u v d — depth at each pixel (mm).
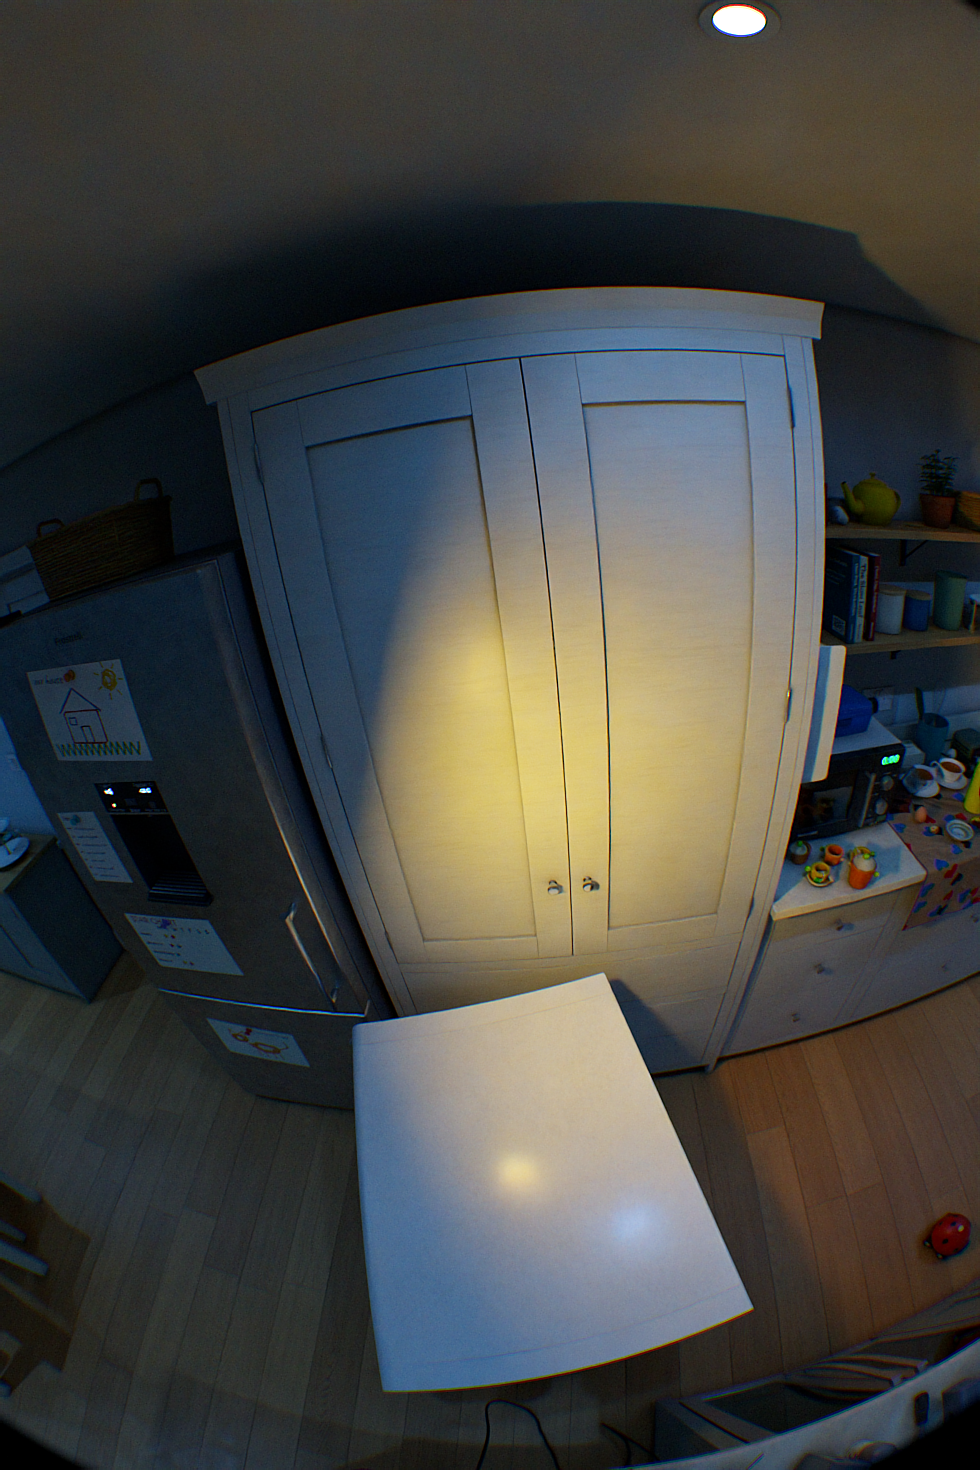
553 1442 353
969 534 1039
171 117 238
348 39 197
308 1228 1105
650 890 1116
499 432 749
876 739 1202
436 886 1140
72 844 1056
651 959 1208
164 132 258
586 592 846
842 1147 1050
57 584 972
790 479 735
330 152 403
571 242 796
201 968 1203
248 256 647
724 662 886
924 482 1186
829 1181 959
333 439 764
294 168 421
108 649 826
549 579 842
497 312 656
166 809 967
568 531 807
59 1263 705
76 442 1294
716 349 660
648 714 938
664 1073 1547
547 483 778
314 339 675
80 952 2015
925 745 1410
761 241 698
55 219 316
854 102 201
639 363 685
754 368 664
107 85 147
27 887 1783
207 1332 653
